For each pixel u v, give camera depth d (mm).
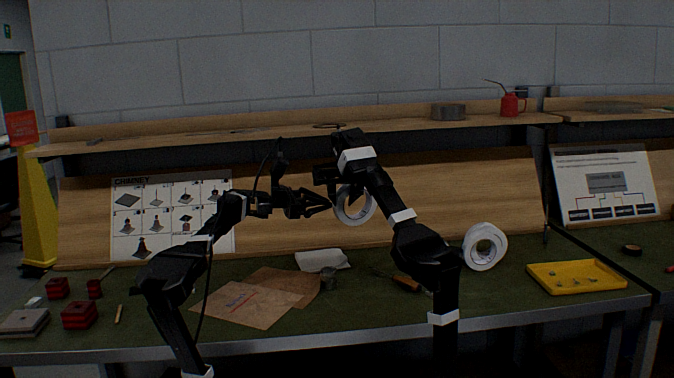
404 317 1108
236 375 1193
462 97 1660
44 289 1333
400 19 1571
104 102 1550
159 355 1035
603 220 1629
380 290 1248
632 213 1642
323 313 1147
